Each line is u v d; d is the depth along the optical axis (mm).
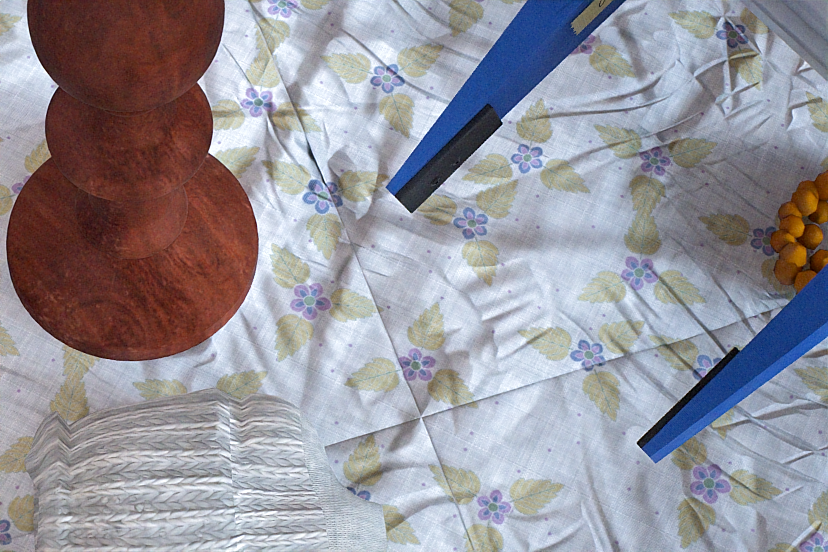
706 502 594
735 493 595
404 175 501
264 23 671
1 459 606
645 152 645
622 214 636
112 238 601
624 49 662
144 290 611
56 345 621
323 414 609
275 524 552
